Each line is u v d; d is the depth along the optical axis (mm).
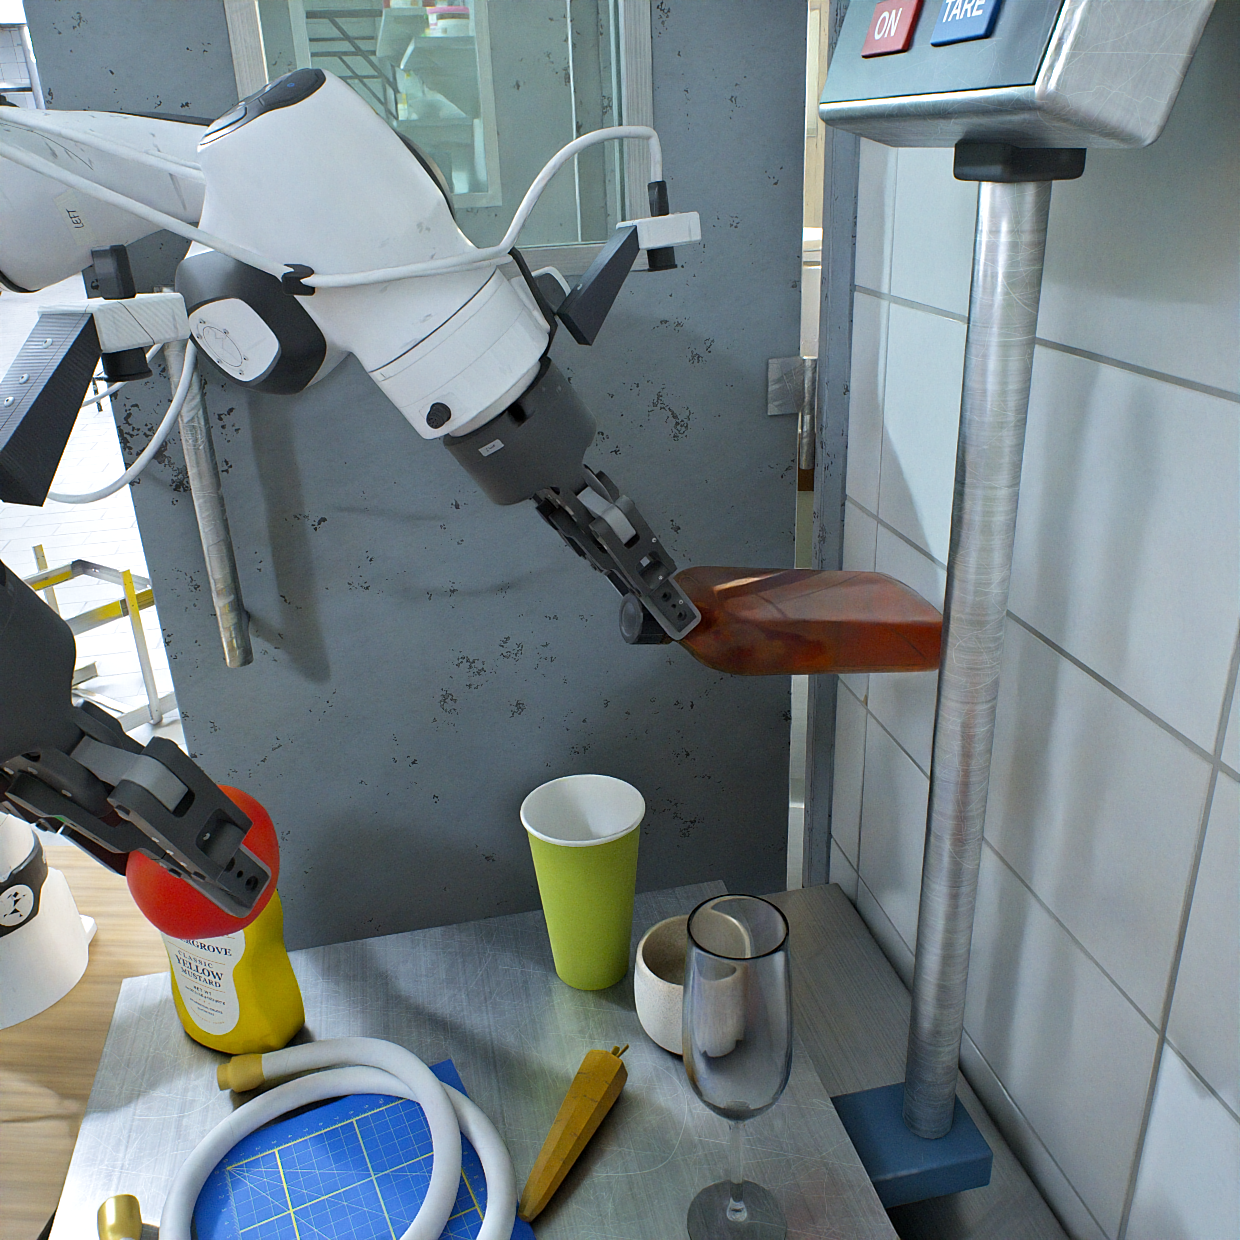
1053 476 658
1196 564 547
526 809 814
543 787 834
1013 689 732
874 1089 765
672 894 939
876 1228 648
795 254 957
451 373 558
